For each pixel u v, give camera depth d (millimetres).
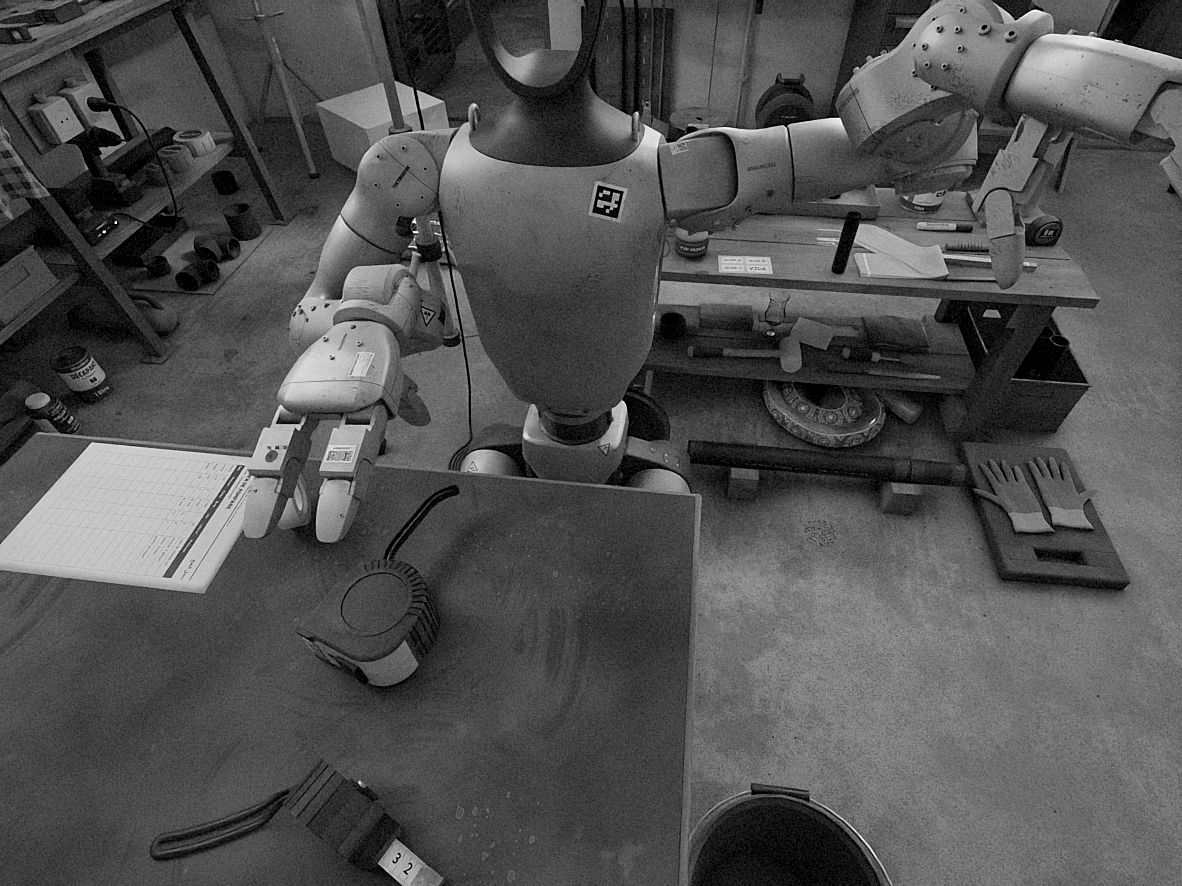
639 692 480
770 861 1145
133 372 2051
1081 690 1349
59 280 1806
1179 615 1461
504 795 434
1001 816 1194
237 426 1886
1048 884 1123
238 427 1883
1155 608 1473
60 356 1855
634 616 522
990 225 387
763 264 1508
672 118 2928
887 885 1124
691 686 487
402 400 547
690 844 1167
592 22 457
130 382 2019
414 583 486
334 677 490
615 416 836
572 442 801
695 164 548
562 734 461
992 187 381
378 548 568
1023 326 1510
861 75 401
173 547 570
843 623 1454
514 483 616
